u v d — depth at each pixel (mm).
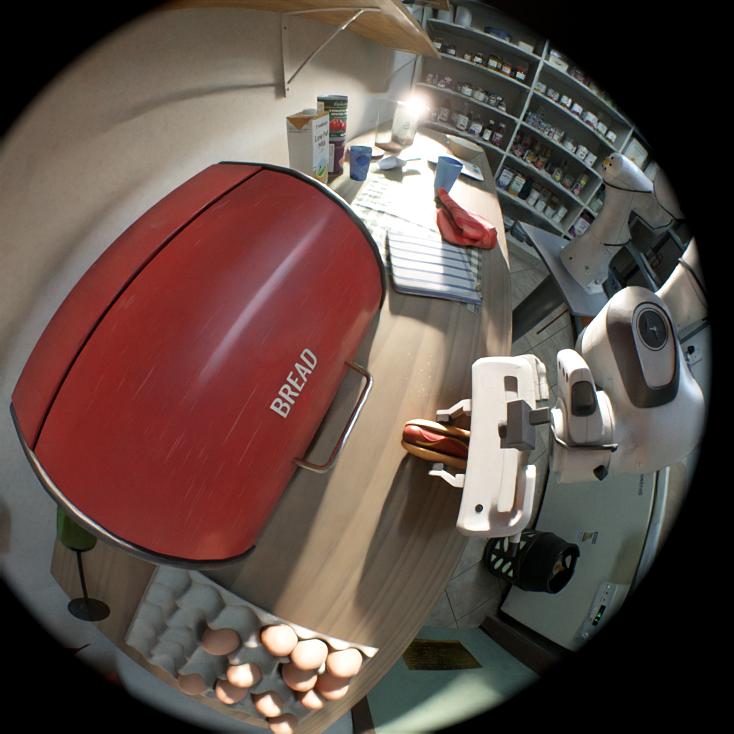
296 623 180
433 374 315
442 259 394
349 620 183
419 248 404
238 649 142
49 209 118
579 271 404
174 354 145
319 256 212
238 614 178
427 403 298
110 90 87
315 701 87
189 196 196
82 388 118
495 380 228
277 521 240
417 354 327
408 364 320
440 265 387
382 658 149
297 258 198
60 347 125
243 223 184
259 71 232
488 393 227
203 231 175
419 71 851
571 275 430
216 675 114
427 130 874
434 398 301
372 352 327
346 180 525
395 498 251
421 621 175
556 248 479
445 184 491
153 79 119
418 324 347
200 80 171
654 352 69
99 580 165
